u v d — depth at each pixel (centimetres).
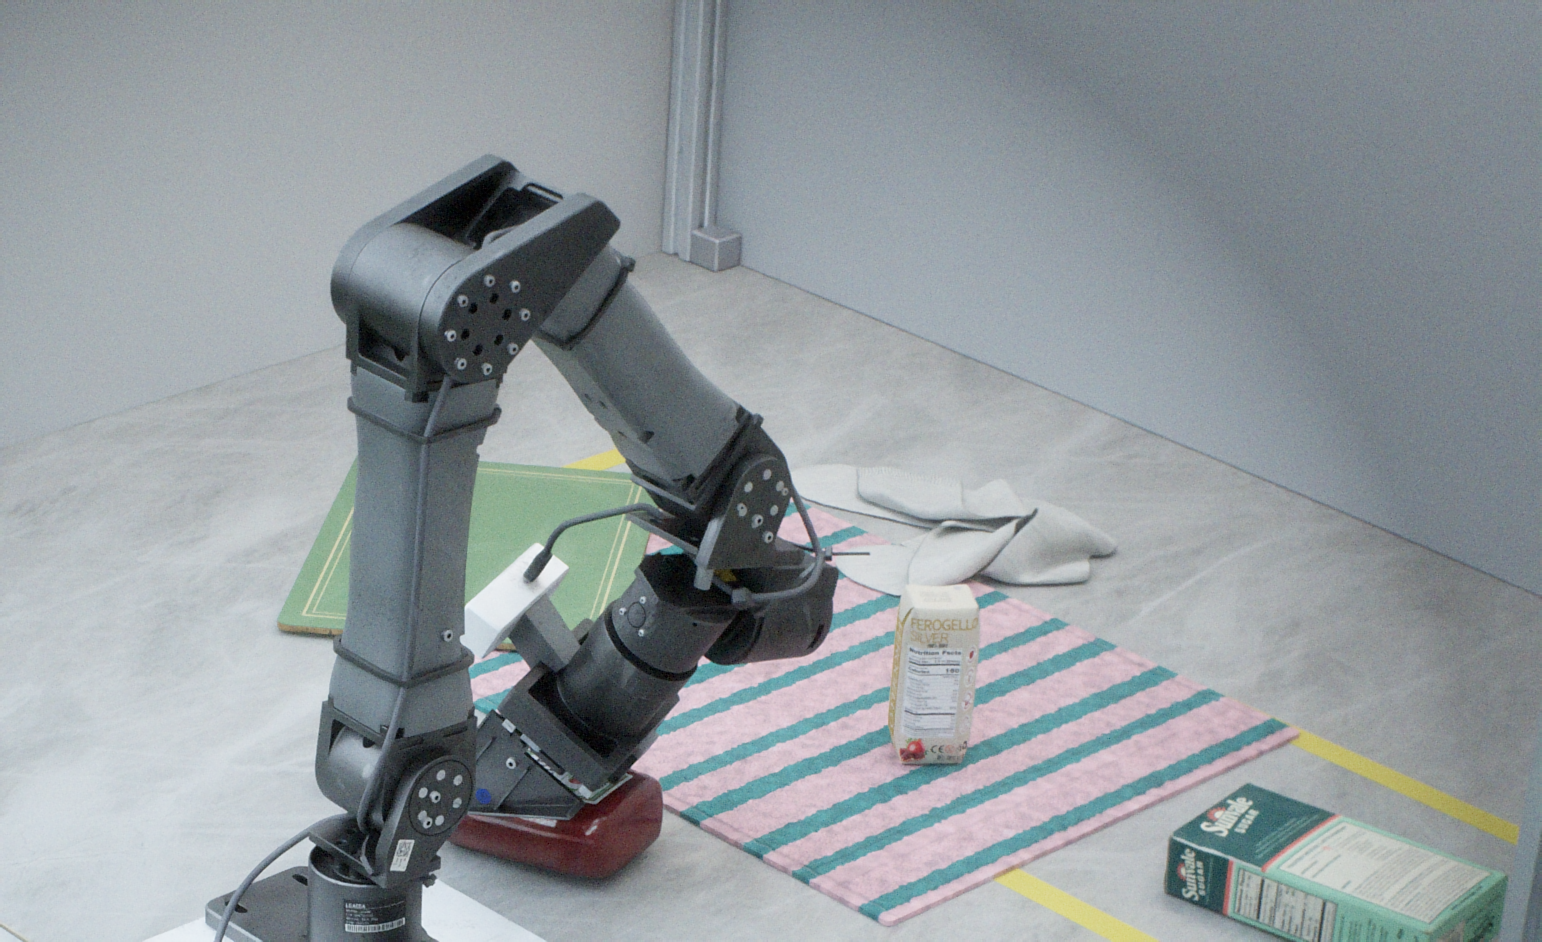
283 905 223.7
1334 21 267.1
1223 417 286.3
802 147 309.3
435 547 206.9
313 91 289.5
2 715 248.2
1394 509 277.1
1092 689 254.5
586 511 274.5
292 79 287.7
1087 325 293.3
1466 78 260.4
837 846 235.8
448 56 296.9
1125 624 263.7
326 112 291.1
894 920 228.5
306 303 297.5
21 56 270.6
